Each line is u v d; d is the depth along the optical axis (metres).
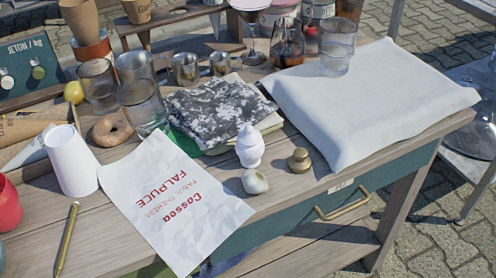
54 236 0.560
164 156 0.677
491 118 1.389
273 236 0.695
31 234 0.563
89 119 0.775
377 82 0.751
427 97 0.702
